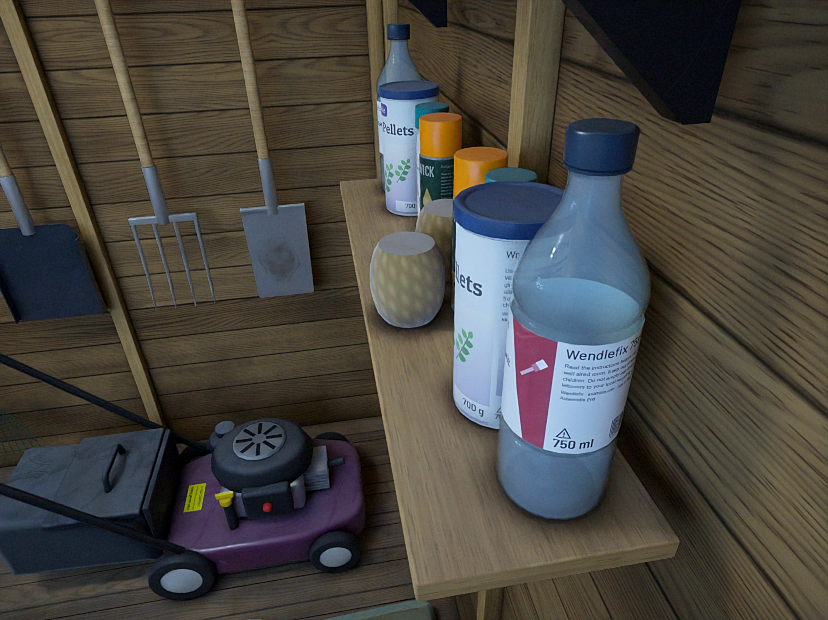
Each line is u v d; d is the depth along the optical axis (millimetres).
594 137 254
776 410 304
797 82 269
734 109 311
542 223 342
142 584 1596
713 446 361
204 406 2012
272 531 1546
